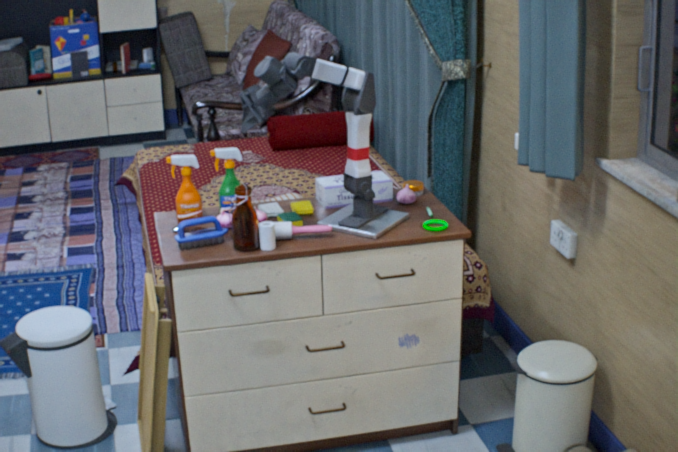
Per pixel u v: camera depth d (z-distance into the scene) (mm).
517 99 3578
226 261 2870
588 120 3040
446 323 3118
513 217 3746
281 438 3133
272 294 2946
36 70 6578
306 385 3083
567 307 3344
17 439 3297
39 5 6666
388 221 3071
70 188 5856
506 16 3577
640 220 2783
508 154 3726
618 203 2907
